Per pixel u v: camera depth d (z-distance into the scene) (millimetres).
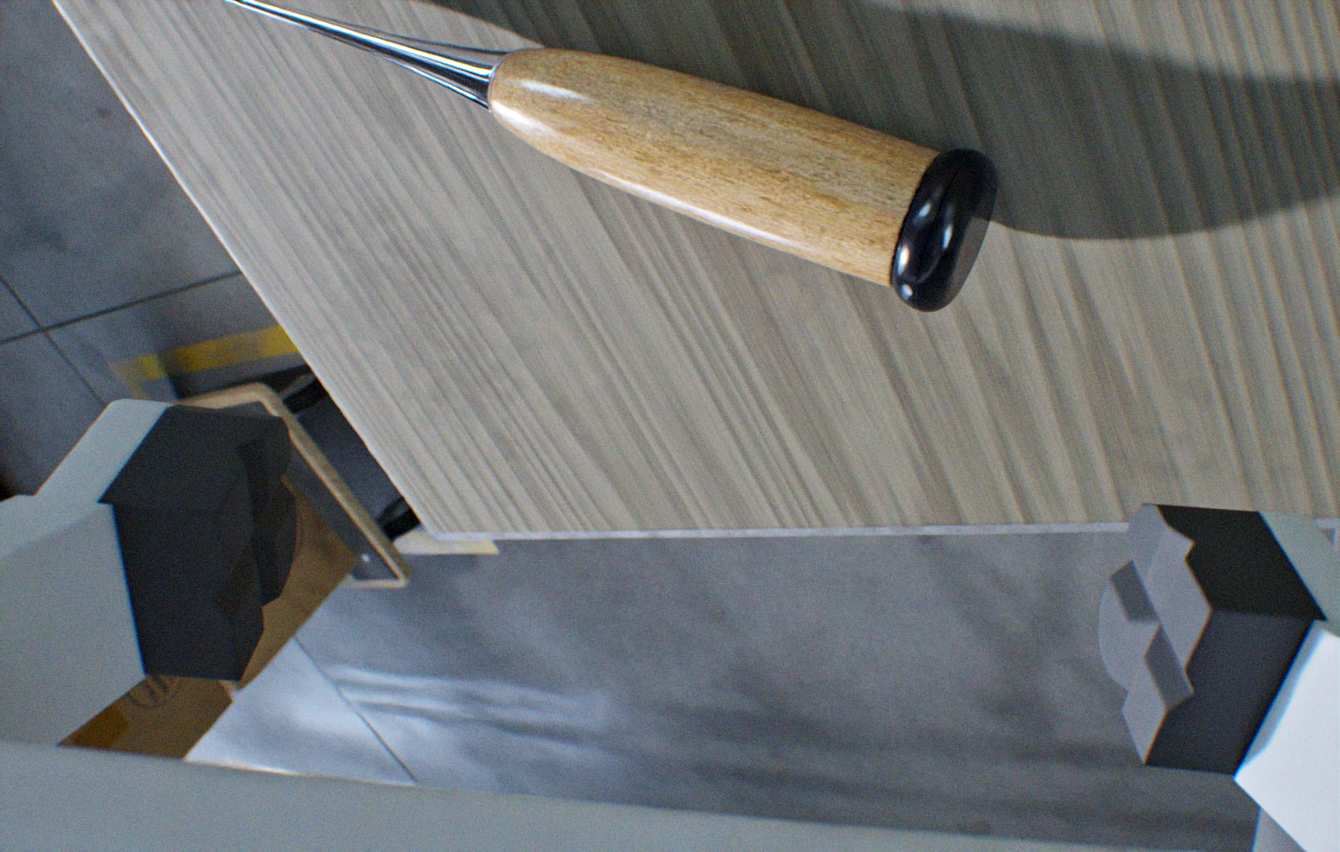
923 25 176
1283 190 166
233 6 243
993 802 1750
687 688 1951
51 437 2558
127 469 94
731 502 270
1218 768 101
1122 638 108
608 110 191
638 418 267
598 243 237
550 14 207
